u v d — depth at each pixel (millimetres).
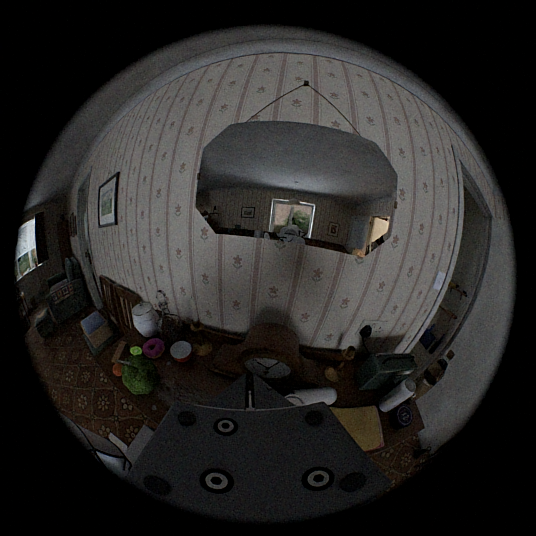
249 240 420
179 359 375
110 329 640
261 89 201
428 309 367
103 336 552
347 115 204
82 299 952
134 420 354
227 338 536
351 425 213
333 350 523
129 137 287
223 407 50
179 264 498
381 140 212
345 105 184
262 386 76
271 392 68
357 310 438
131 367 216
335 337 495
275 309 491
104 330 573
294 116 245
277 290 463
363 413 241
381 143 217
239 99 229
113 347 321
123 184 404
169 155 339
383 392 299
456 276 515
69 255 1009
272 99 222
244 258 443
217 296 516
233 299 507
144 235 485
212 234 432
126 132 267
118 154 330
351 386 364
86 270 959
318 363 487
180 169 360
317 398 291
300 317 486
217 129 291
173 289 554
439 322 659
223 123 280
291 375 326
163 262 513
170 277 533
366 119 190
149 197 415
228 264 460
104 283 707
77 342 536
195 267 488
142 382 216
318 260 404
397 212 294
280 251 416
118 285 695
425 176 202
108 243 575
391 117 144
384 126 179
